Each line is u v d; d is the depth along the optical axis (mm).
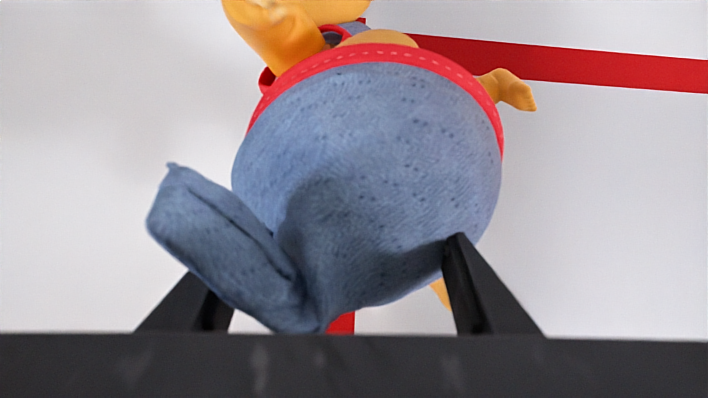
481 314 88
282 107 121
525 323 83
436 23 396
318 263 93
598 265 386
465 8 402
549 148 395
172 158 349
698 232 403
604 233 391
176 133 352
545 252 381
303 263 110
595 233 389
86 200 336
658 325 386
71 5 354
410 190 103
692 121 419
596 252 387
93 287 328
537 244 381
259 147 120
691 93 423
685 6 435
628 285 387
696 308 393
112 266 332
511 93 241
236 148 357
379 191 103
